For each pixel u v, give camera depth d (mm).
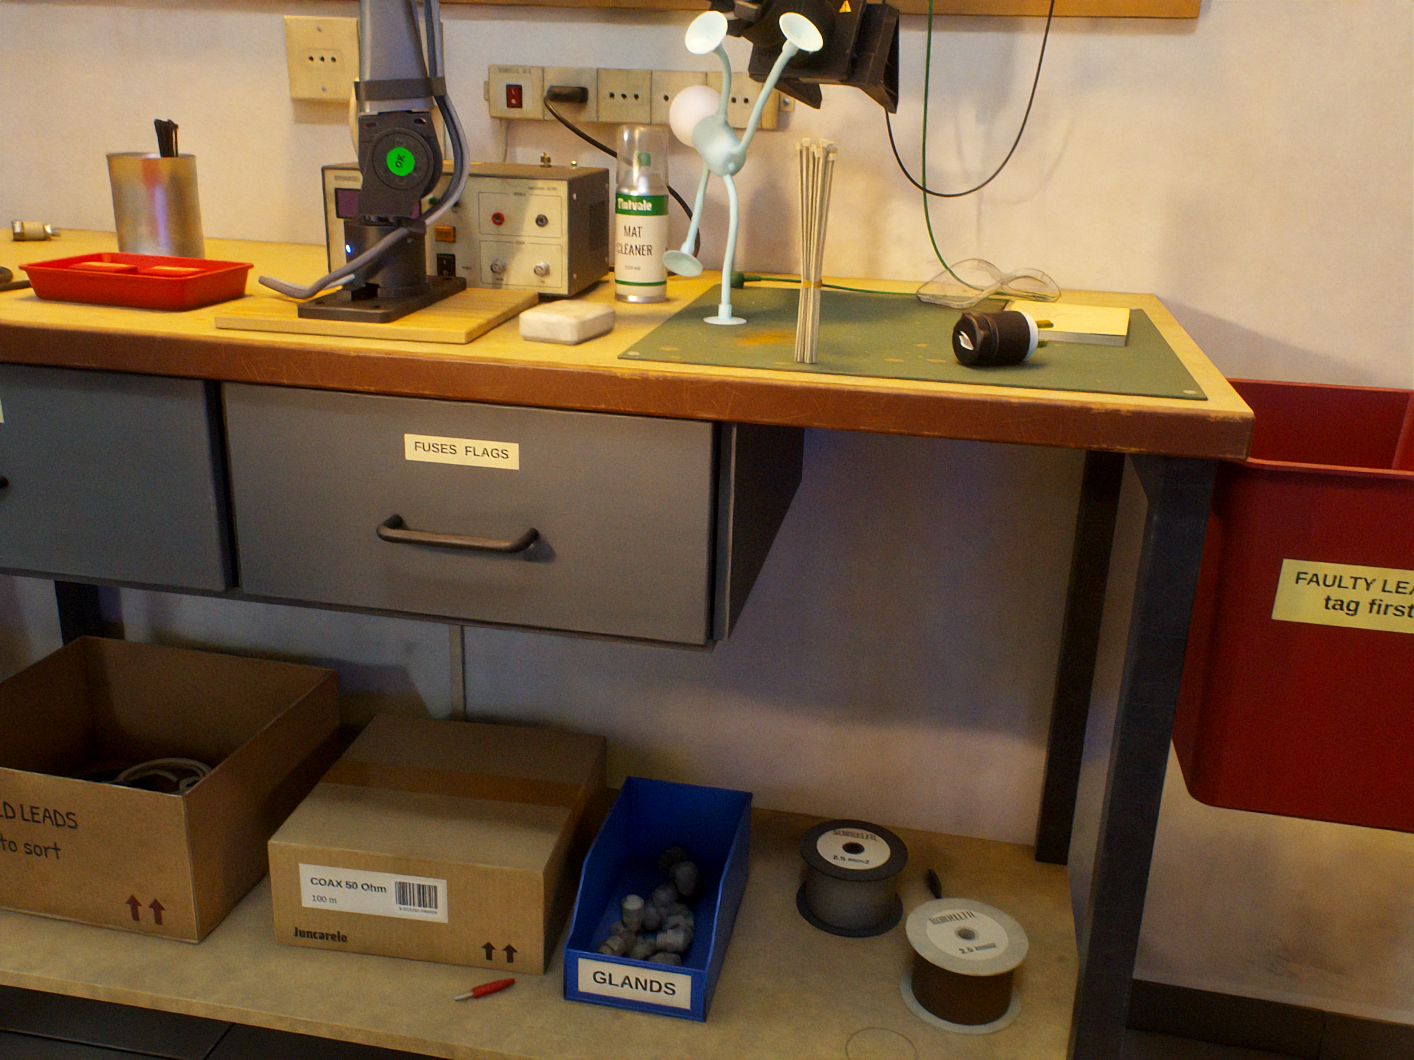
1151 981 1587
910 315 1148
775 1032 1214
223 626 1695
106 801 1279
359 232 1030
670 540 960
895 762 1563
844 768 1579
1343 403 1213
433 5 1035
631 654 1588
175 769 1624
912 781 1566
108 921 1329
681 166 1388
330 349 949
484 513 984
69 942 1311
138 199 1251
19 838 1321
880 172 1349
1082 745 1440
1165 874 1538
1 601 1753
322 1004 1233
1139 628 926
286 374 962
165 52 1464
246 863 1382
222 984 1257
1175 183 1297
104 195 1534
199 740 1608
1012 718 1514
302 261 1363
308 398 982
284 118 1460
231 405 998
